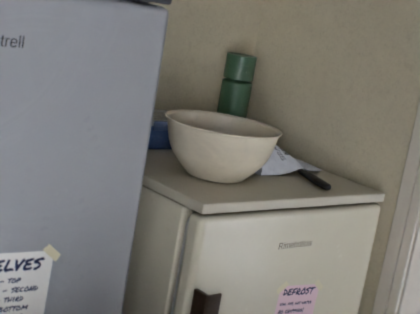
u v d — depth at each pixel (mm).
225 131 1947
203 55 2299
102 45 1316
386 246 2081
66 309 1409
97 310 1452
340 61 2181
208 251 1656
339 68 2184
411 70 2020
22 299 1347
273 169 1950
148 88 1394
